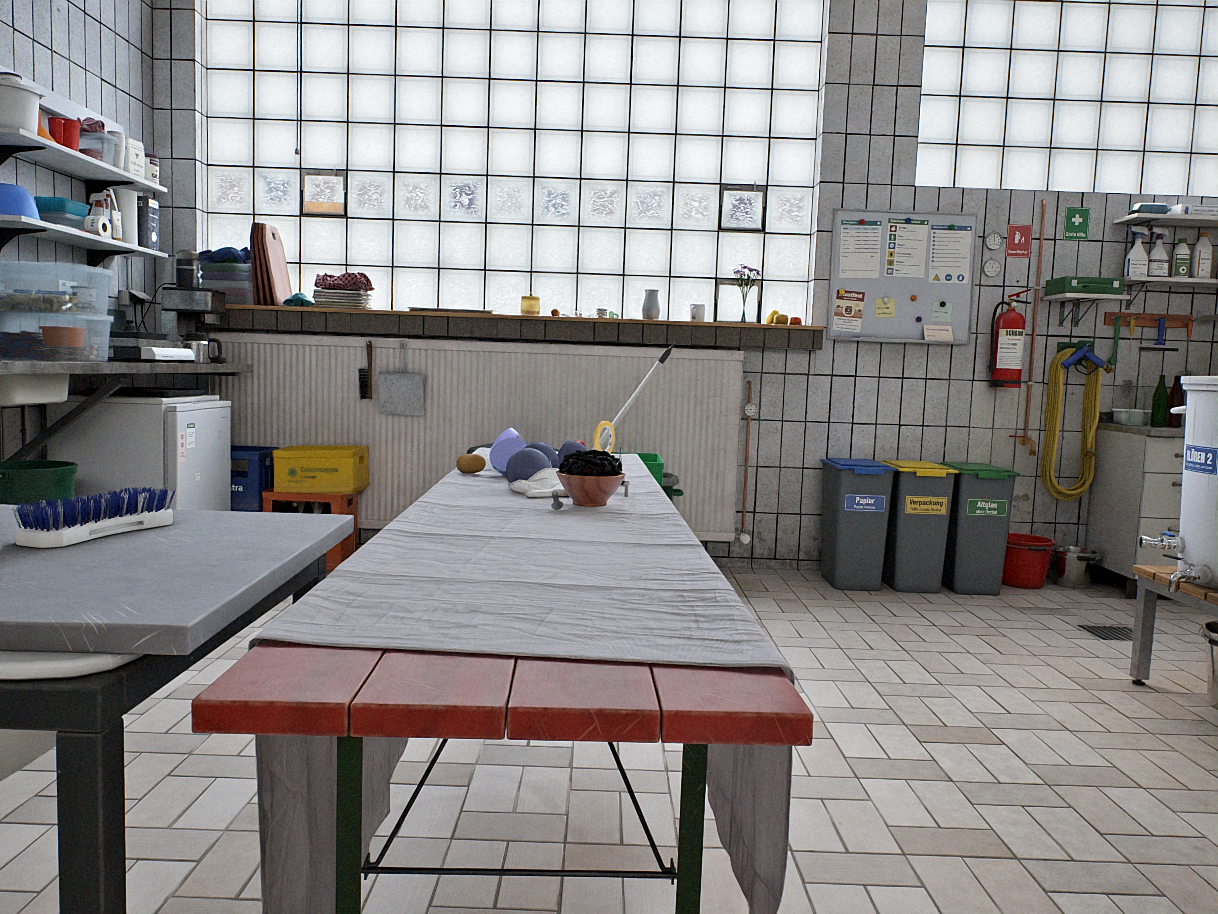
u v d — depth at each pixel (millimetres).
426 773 1172
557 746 2489
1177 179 4818
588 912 1735
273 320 4620
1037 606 4254
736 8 4742
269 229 4674
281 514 1399
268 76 4779
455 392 4678
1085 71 4768
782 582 4554
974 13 4742
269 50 4766
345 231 4854
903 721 2763
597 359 4659
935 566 4411
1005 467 4833
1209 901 1849
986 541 4394
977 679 3177
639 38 4756
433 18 4748
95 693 772
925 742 2613
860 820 2134
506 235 4852
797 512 4858
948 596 4385
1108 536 4641
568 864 1901
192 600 893
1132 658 3199
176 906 1707
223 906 1712
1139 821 2179
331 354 4658
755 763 966
